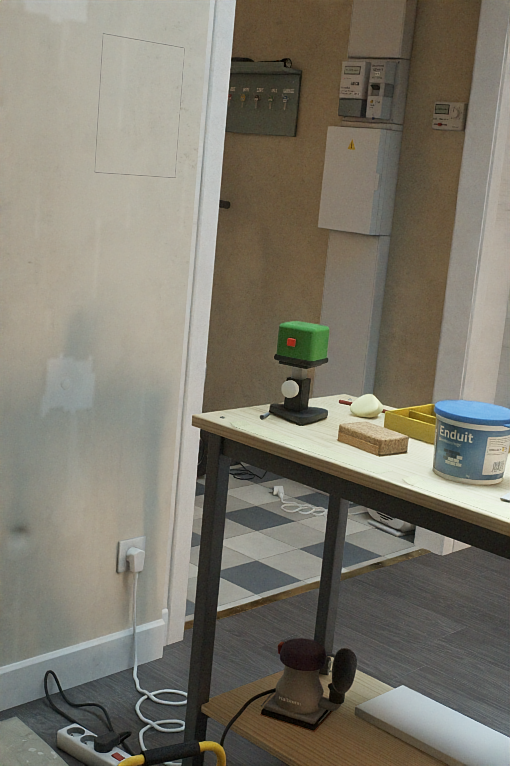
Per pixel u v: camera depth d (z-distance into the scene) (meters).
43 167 2.279
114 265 2.462
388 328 4.102
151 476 2.672
